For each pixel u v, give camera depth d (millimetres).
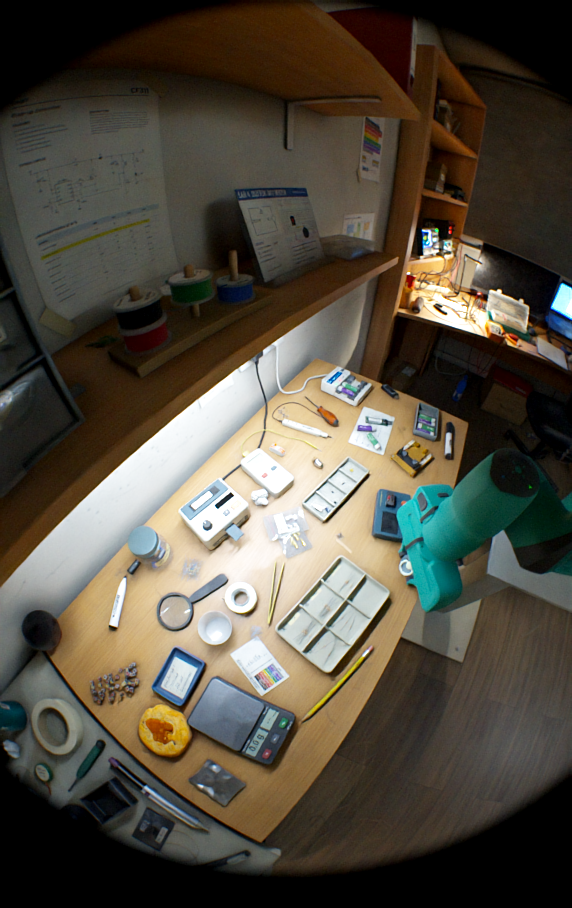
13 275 108
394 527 551
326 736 310
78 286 275
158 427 221
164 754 257
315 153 487
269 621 437
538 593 480
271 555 531
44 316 251
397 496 598
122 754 260
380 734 732
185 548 530
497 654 895
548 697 686
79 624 398
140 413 211
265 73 211
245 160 368
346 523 579
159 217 317
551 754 473
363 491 632
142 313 222
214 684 348
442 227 1314
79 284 275
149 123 211
